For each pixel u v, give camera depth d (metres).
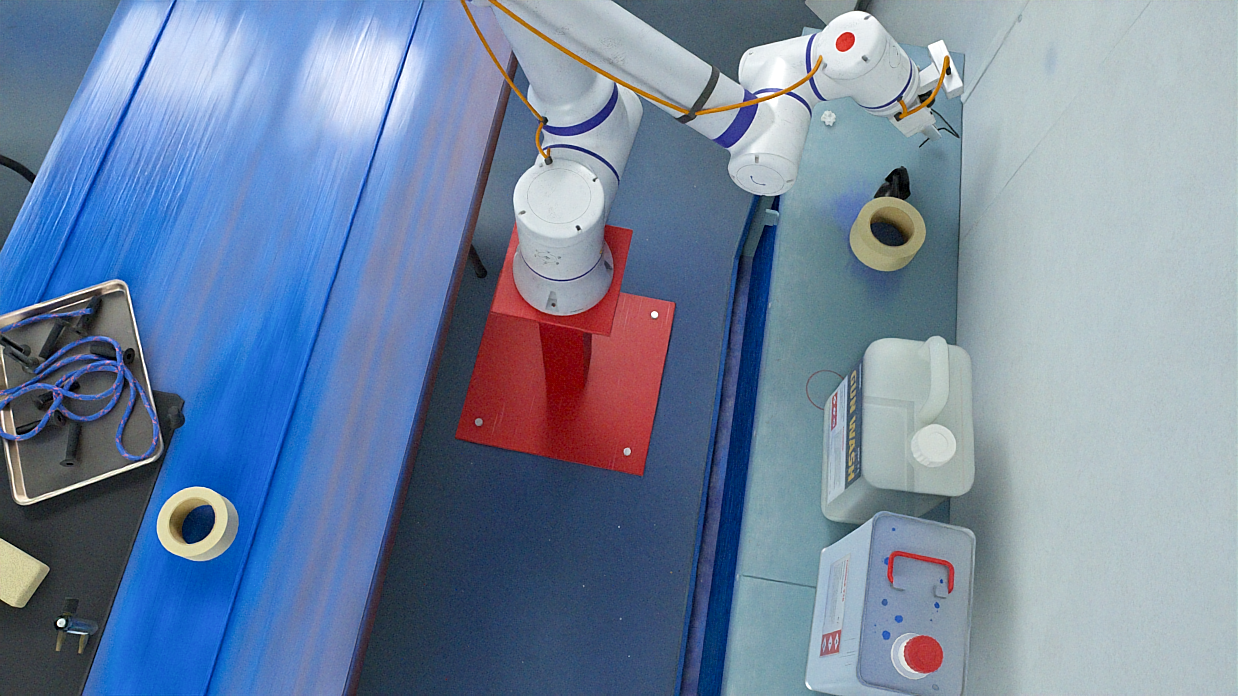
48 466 1.451
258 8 1.812
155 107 1.717
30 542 1.409
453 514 2.216
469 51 1.795
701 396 2.356
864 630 1.027
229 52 1.770
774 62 1.348
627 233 1.861
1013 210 1.298
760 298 2.126
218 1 1.815
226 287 1.587
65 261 1.592
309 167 1.683
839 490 1.229
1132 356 0.909
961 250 1.500
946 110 1.611
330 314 1.578
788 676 1.250
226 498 1.453
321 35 1.794
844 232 1.510
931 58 1.400
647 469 2.279
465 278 2.448
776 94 1.242
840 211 1.524
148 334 1.549
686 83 1.242
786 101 1.314
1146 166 0.942
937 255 1.503
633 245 2.508
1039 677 0.987
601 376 2.350
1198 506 0.762
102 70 1.742
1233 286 0.764
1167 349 0.848
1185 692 0.735
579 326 1.781
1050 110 1.221
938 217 1.530
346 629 1.389
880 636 1.025
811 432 1.381
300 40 1.788
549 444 2.278
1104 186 1.030
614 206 2.550
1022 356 1.182
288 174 1.676
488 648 2.106
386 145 1.708
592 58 1.219
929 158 1.572
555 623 2.133
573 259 1.619
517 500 2.235
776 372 1.414
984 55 1.518
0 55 2.648
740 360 2.346
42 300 1.563
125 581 1.399
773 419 1.386
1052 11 1.269
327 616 1.394
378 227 1.644
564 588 2.163
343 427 1.505
